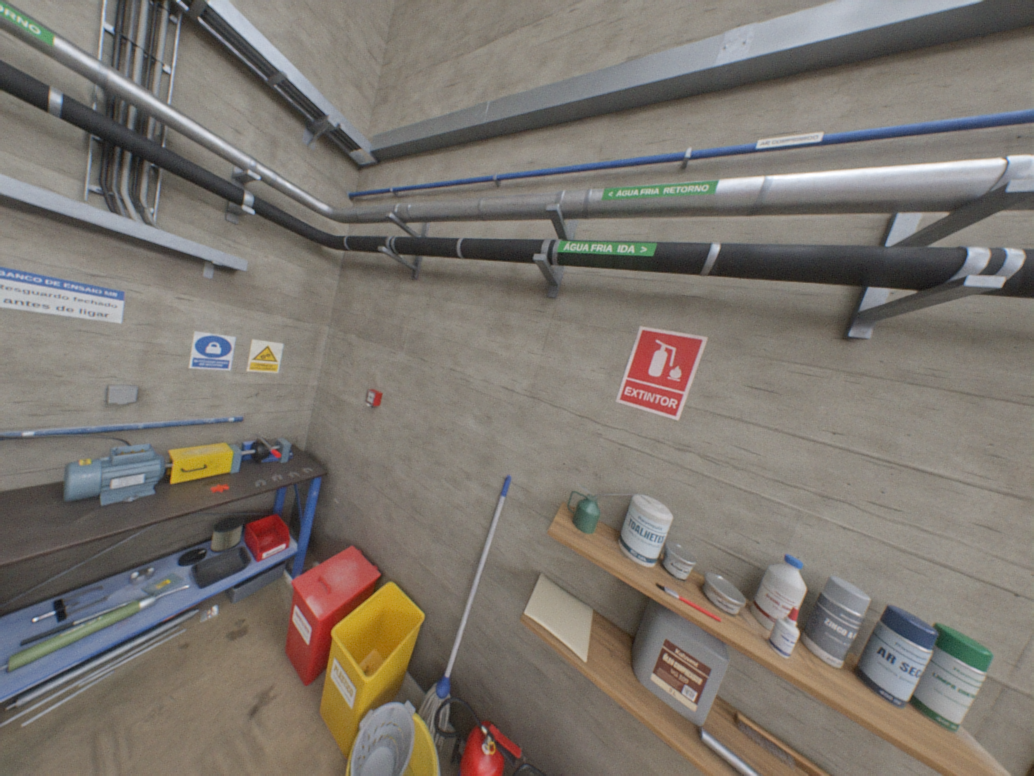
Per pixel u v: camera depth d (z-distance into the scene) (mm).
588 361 945
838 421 646
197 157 1129
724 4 793
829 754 631
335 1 1368
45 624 997
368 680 941
